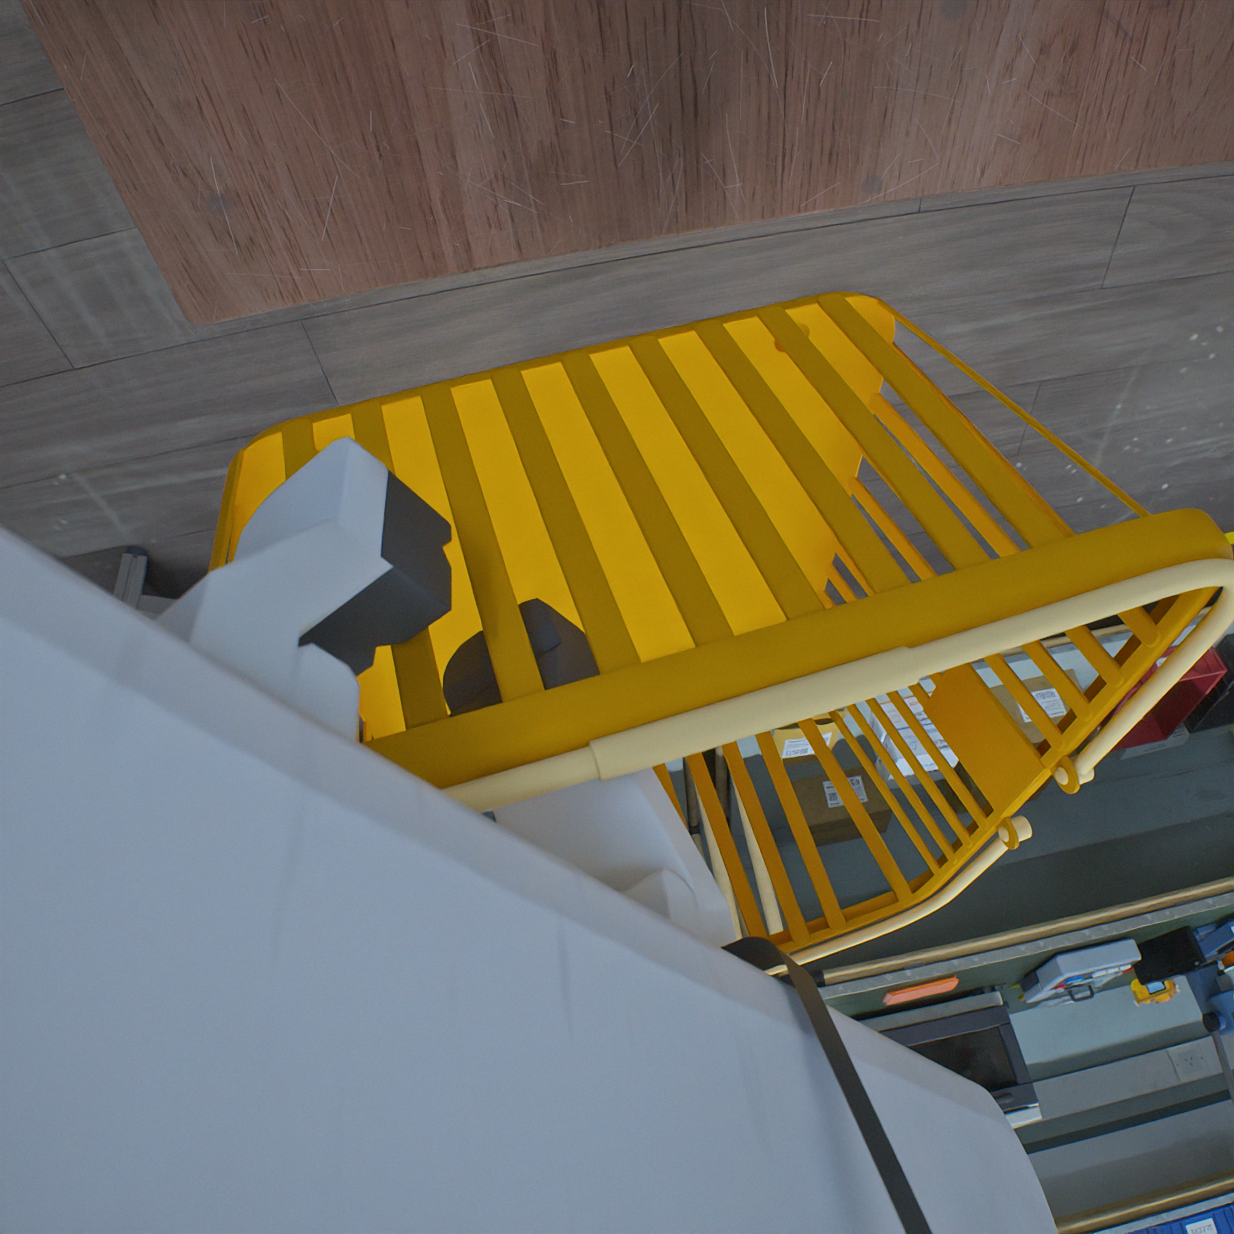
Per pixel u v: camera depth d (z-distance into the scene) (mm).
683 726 87
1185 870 2389
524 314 1288
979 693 170
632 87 353
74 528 1478
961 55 357
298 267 394
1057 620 93
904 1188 67
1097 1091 2068
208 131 340
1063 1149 2031
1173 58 365
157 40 310
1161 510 1890
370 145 356
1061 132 390
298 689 61
